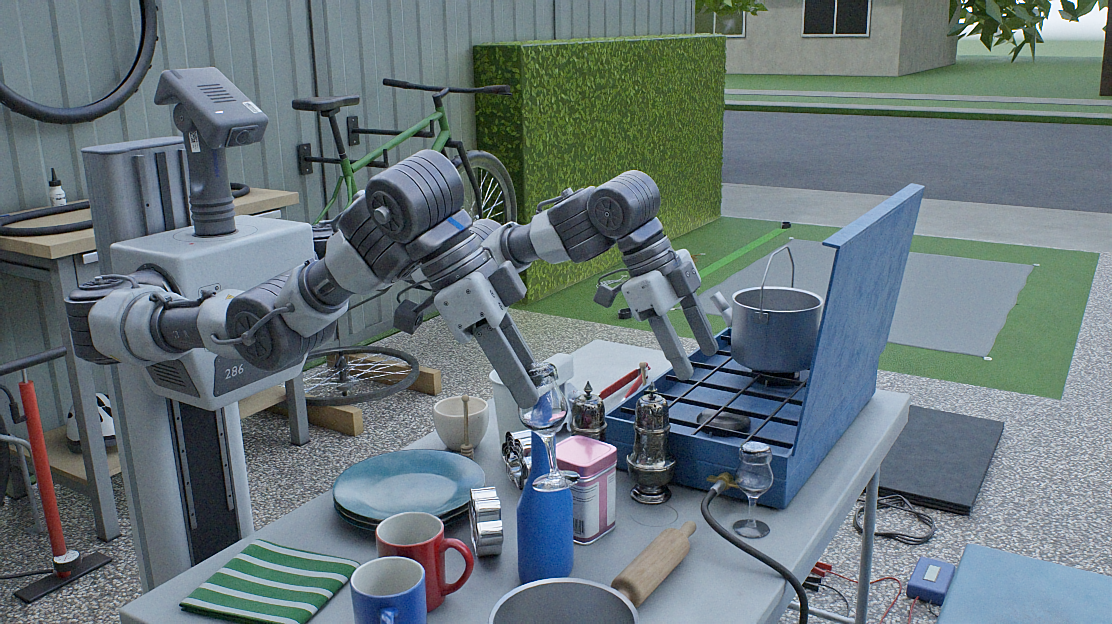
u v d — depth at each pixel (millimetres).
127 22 3019
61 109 2787
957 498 2687
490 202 4717
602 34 5597
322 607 1116
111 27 2978
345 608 1114
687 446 1361
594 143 5084
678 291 1178
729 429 1427
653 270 1171
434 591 1097
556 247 1244
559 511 1123
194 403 1438
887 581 2365
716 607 1101
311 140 3766
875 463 1529
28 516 2765
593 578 1165
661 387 1591
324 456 3131
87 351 1260
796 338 1567
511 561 1206
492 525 1188
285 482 2956
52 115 2758
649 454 1322
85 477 2608
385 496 1336
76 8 2867
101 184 1436
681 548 1172
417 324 953
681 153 6064
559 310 4674
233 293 1146
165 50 3155
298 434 3197
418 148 4339
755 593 1127
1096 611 1528
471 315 866
